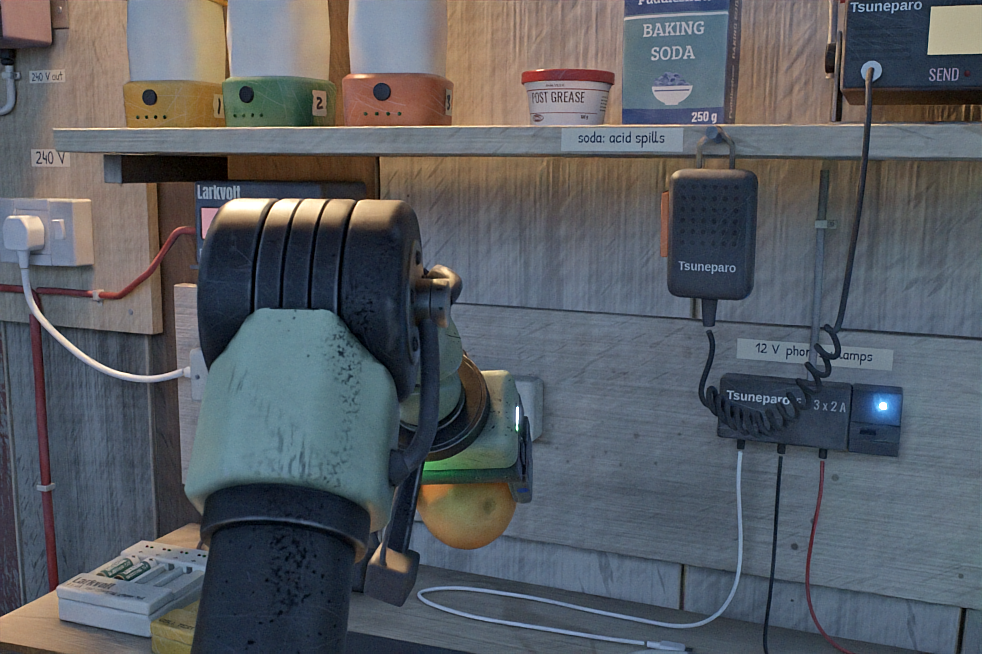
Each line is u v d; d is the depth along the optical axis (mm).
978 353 839
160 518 1250
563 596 1020
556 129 743
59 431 1293
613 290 977
